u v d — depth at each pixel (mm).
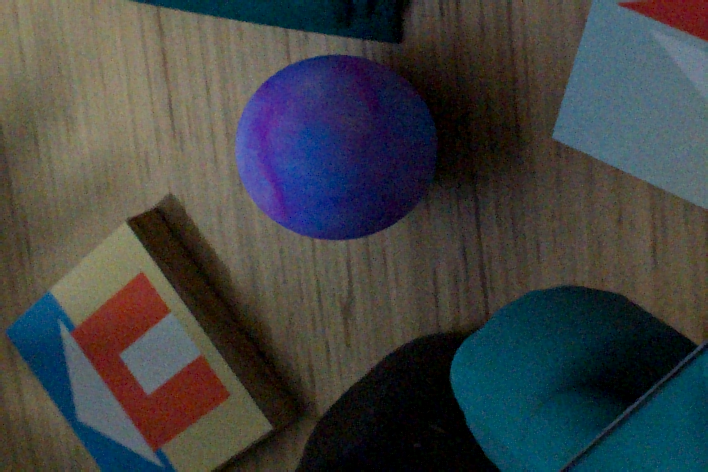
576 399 165
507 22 308
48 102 384
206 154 361
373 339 349
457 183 325
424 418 302
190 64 356
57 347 392
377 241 341
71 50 375
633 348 169
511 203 319
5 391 423
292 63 340
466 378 183
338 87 301
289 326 361
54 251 397
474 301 331
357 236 311
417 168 305
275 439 374
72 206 389
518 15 307
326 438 303
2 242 407
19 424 424
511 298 326
